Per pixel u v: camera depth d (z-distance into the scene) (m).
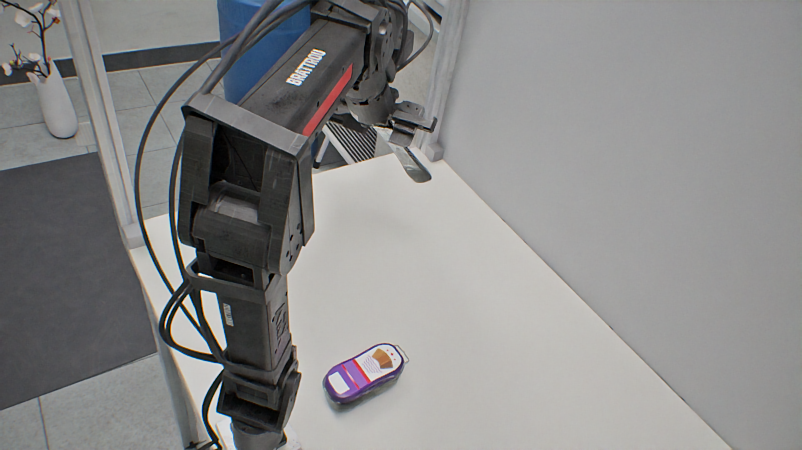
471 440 0.771
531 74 0.928
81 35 0.704
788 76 0.624
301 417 0.759
